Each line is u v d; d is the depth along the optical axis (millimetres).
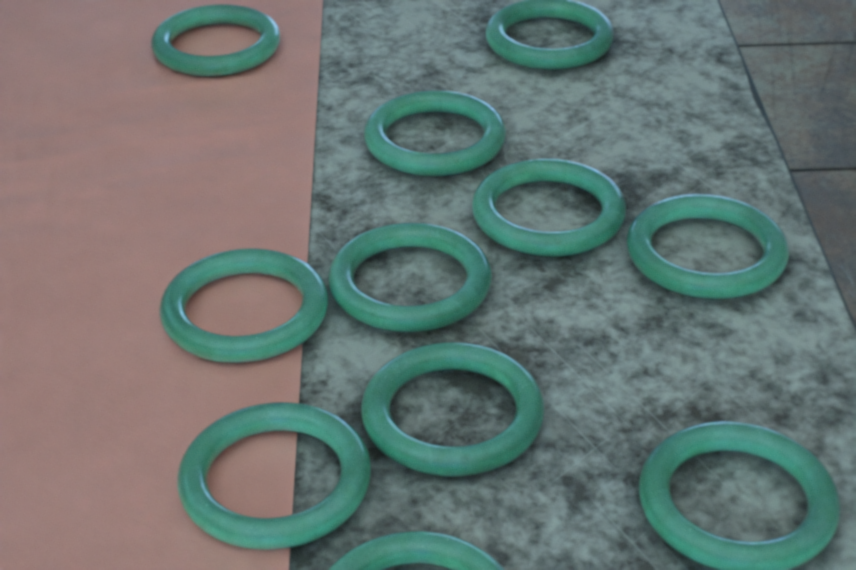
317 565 594
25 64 929
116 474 635
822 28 2861
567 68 915
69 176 825
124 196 808
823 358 693
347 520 613
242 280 745
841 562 592
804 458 621
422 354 678
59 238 777
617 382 681
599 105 884
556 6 964
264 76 914
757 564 579
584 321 718
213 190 812
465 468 624
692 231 778
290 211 795
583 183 801
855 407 666
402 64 927
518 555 597
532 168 806
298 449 648
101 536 606
